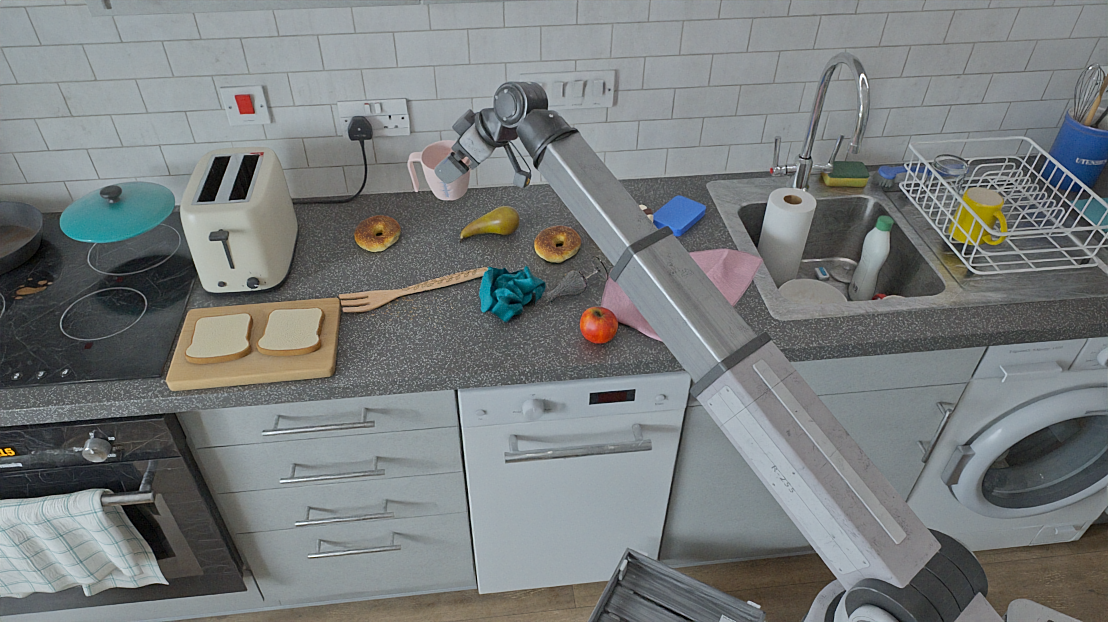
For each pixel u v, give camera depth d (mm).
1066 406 1657
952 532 2027
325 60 1589
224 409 1410
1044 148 1945
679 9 1604
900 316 1488
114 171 1695
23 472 1394
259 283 1497
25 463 1380
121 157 1676
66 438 1350
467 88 1664
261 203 1438
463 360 1392
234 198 1476
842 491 1030
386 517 1610
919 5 1659
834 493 1025
